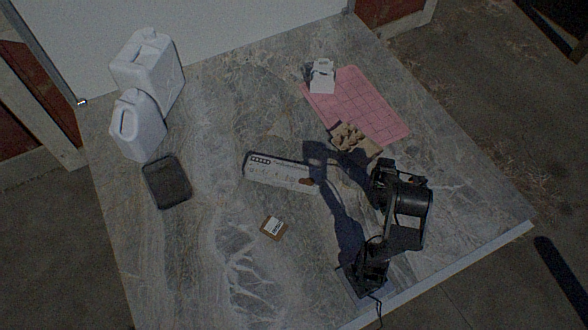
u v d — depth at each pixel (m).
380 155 1.558
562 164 2.388
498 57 2.876
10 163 2.176
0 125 1.958
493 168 1.525
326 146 1.581
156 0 1.505
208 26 1.710
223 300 1.266
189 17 1.631
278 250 1.354
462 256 1.340
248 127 1.632
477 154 1.559
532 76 2.775
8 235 2.155
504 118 2.576
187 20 1.638
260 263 1.330
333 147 1.579
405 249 0.839
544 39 2.979
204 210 1.434
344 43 1.898
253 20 1.799
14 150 2.115
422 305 1.956
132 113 1.371
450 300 1.968
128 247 1.360
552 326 1.899
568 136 2.499
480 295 1.980
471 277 2.028
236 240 1.373
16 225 2.187
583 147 2.454
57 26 1.404
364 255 1.144
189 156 1.558
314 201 1.452
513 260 2.074
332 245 1.363
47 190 2.303
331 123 1.639
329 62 1.653
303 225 1.402
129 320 1.922
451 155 1.557
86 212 2.228
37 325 1.908
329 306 1.255
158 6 1.528
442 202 1.448
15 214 2.222
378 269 1.212
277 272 1.314
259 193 1.470
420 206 0.803
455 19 3.097
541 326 1.899
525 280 2.018
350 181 1.496
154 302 1.263
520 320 1.915
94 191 2.299
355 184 1.489
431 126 1.633
